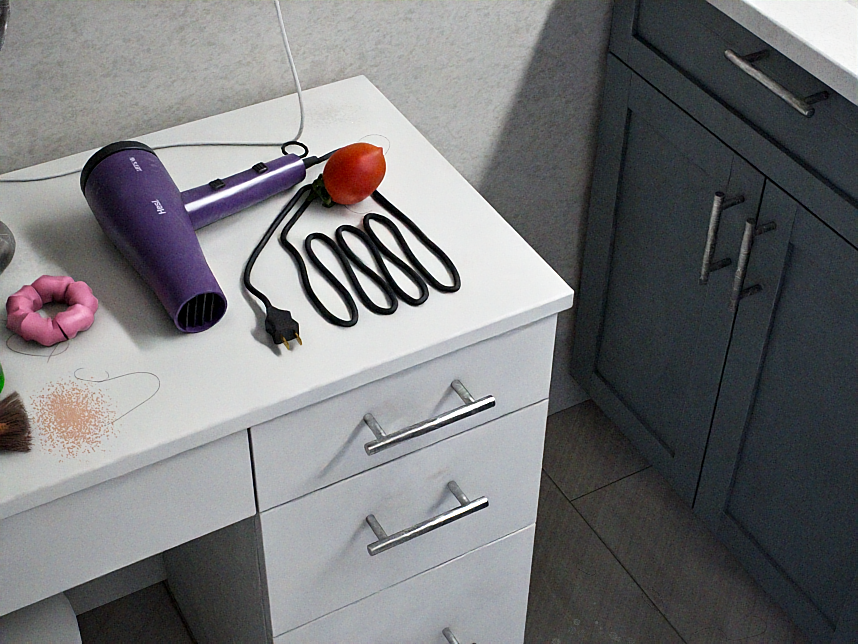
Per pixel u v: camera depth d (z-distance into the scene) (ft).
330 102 5.076
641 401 6.537
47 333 3.997
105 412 3.847
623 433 6.748
